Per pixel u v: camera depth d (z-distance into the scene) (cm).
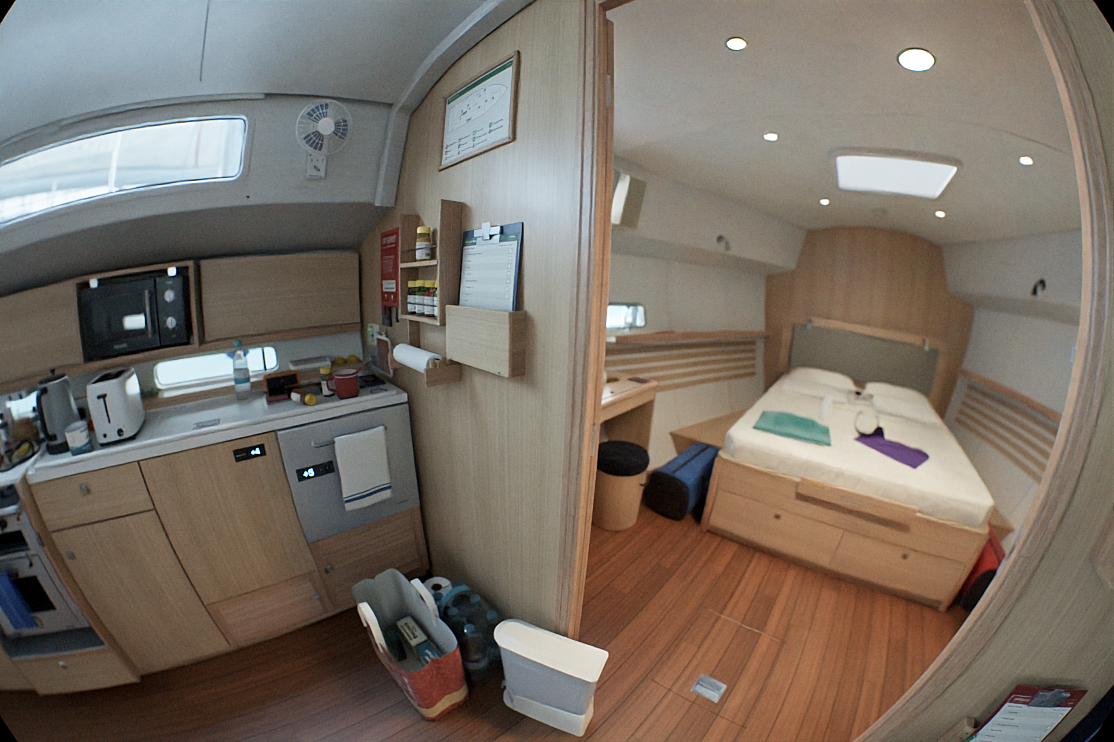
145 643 50.8
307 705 72.9
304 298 130.6
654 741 75.3
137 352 78.8
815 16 50.8
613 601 139.0
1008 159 57.4
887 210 188.1
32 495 27.3
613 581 151.1
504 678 100.6
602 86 55.1
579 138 59.1
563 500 76.7
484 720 83.3
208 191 73.6
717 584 144.5
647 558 165.9
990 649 18.3
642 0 61.2
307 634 102.1
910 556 105.6
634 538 181.8
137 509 57.4
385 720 76.6
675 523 193.5
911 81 57.1
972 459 163.2
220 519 78.4
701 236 241.4
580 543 79.5
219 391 102.8
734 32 68.0
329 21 55.1
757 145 143.7
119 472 53.4
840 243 268.6
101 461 48.7
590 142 57.7
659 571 156.4
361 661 97.4
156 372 98.6
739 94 101.8
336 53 67.8
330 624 110.2
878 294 251.7
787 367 313.0
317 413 100.3
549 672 78.2
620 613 132.2
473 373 95.0
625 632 122.2
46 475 32.6
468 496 108.6
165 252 83.9
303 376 128.0
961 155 78.5
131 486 56.3
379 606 107.1
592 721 84.5
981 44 24.7
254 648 86.6
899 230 222.5
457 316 87.3
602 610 134.1
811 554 142.1
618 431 236.4
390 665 82.1
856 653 89.3
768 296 328.8
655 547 173.9
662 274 267.7
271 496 91.2
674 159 174.7
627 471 176.5
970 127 58.7
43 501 30.5
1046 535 15.3
